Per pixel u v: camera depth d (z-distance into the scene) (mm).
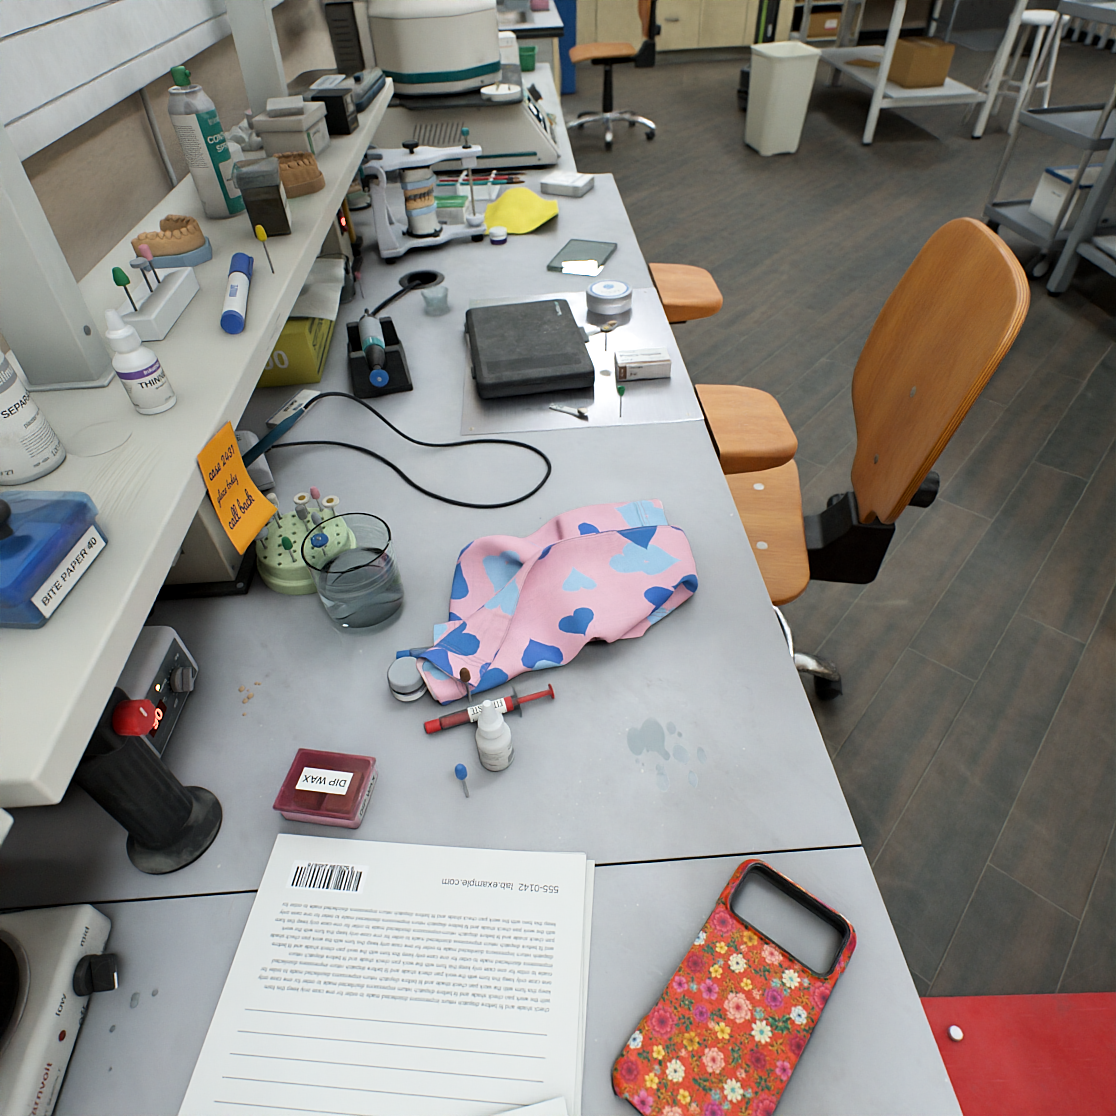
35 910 418
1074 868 1236
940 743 1418
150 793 433
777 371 2462
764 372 2460
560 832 477
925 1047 384
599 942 428
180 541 423
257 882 461
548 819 484
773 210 3577
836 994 403
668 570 609
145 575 383
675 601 608
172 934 440
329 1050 392
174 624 625
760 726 529
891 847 1274
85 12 640
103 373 529
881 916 432
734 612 610
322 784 485
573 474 757
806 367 2473
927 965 1137
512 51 2028
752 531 1122
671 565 616
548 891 448
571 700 552
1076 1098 1000
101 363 528
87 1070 391
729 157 4237
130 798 423
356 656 592
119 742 386
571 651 566
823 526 1149
